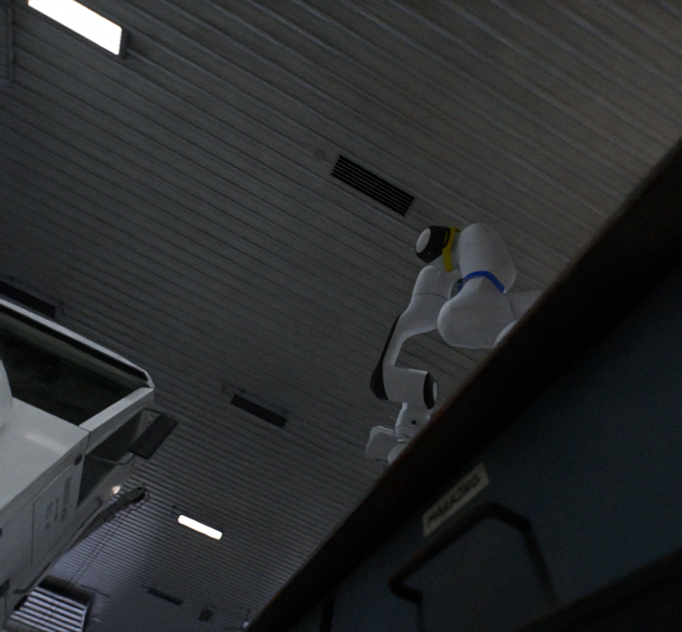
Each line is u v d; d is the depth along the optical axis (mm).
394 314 5420
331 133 4392
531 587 230
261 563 9426
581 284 282
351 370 6034
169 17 4080
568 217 4416
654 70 3651
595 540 207
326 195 4746
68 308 6301
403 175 4494
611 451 224
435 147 4296
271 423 6623
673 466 188
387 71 4014
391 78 4039
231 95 4359
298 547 8774
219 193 4933
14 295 6097
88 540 10244
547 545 234
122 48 4134
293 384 6371
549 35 3645
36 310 6178
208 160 4759
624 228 259
